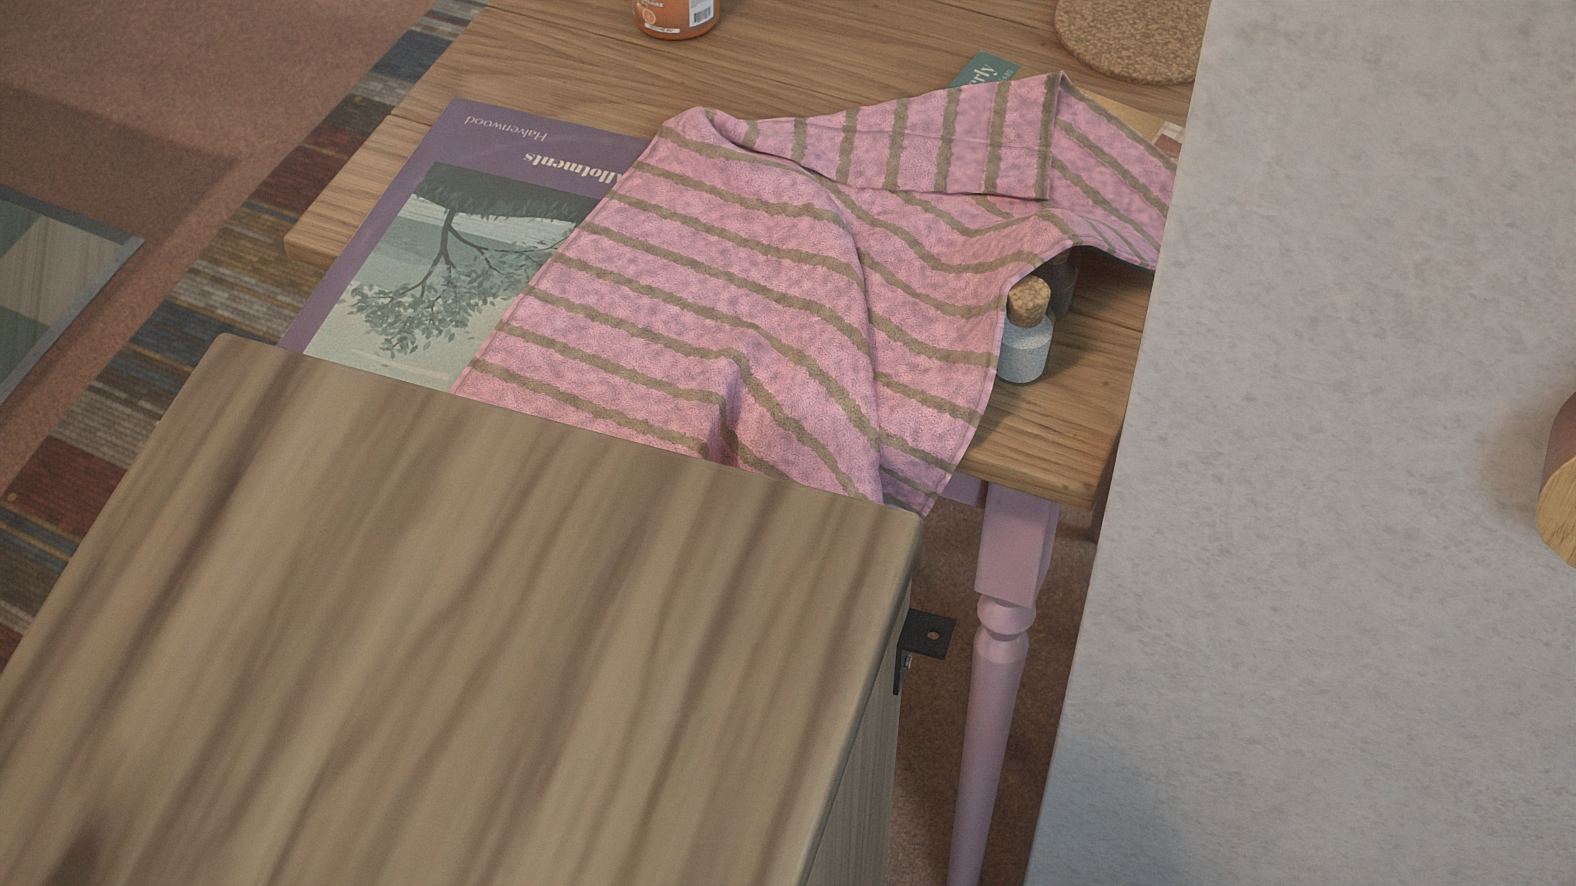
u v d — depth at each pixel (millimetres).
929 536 2172
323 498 991
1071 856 1521
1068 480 1247
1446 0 865
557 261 1328
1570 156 900
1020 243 1297
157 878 820
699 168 1397
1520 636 1154
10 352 2204
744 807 893
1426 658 1199
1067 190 1433
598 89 1477
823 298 1307
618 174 1403
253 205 2429
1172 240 1028
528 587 967
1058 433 1275
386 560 968
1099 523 2160
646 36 1531
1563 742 1212
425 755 890
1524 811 1279
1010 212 1408
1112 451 1279
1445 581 1142
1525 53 869
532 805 879
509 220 1357
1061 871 1544
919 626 1054
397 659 927
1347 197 966
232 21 2711
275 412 1029
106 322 2261
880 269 1345
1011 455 1257
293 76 2631
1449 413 1046
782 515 1019
